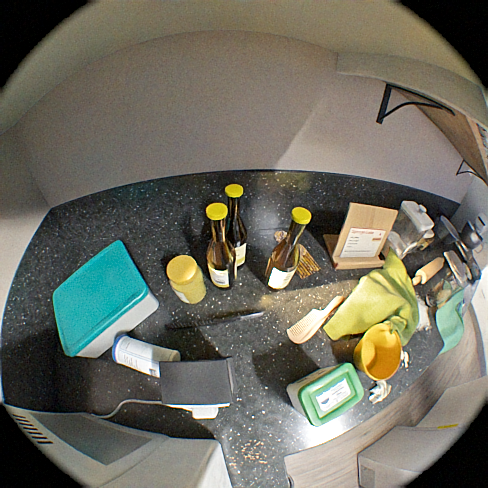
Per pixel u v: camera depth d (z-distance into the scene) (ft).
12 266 0.478
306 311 1.228
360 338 1.057
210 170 1.218
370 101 0.804
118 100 0.636
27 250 0.661
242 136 1.046
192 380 0.569
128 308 0.875
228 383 0.574
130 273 1.016
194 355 0.995
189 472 0.229
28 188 0.638
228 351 1.031
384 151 1.176
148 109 0.760
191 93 0.752
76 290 0.870
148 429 0.583
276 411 0.762
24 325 0.468
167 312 1.176
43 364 0.510
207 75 0.678
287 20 0.285
